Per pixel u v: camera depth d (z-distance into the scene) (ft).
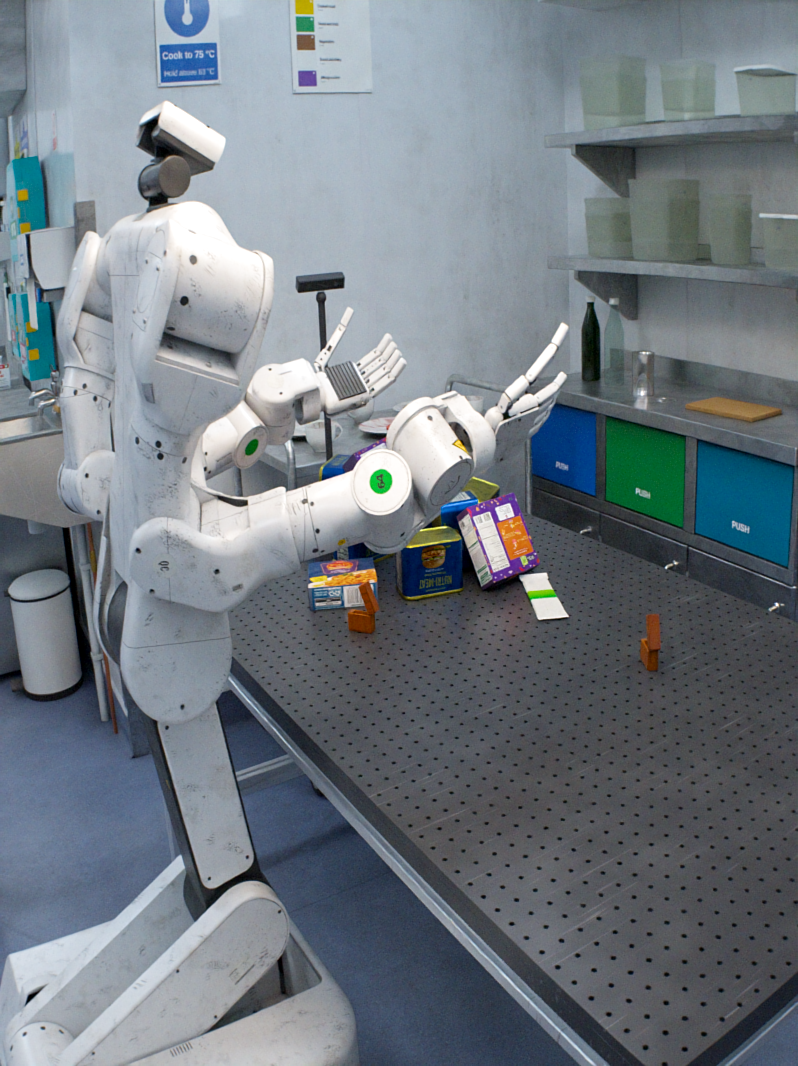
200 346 3.467
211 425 5.043
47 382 11.901
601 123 10.365
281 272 9.561
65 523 9.210
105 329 4.506
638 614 5.198
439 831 3.485
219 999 4.527
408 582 5.586
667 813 3.454
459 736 4.124
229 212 9.148
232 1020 5.332
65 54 8.202
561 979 2.718
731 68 8.465
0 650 11.507
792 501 7.263
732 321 9.163
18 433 10.099
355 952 6.964
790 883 2.975
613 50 9.927
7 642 11.536
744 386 9.084
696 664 4.575
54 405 9.689
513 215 10.834
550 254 11.214
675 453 8.427
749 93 8.335
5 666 11.580
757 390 8.935
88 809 8.916
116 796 9.128
